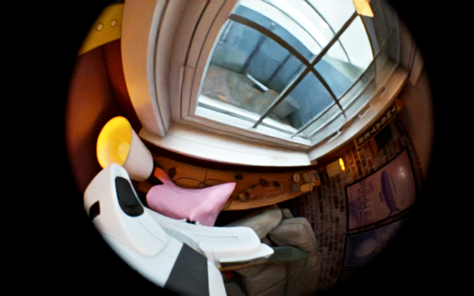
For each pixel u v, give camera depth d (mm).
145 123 179
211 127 342
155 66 97
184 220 90
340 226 325
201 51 148
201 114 299
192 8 64
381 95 155
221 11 88
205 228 76
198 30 108
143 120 168
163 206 107
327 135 468
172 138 260
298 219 533
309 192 999
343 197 547
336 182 732
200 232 60
